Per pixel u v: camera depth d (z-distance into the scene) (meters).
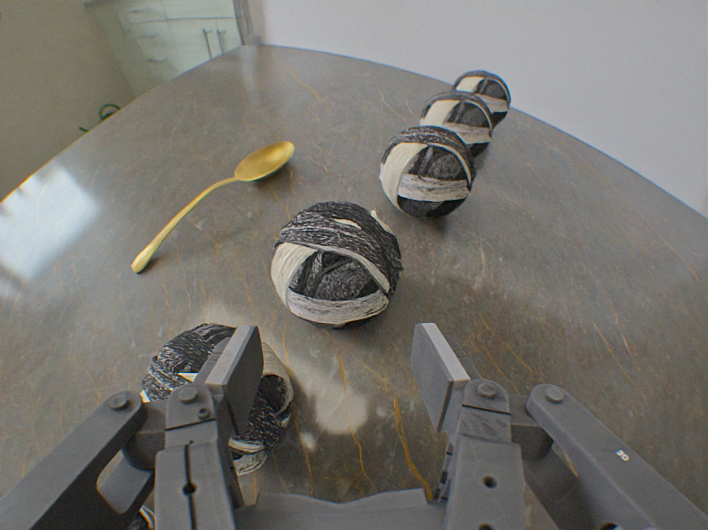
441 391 0.077
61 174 0.354
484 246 0.282
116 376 0.200
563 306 0.245
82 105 1.418
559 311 0.242
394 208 0.306
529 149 0.389
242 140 0.374
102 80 1.451
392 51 0.509
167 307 0.238
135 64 1.346
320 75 0.499
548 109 0.427
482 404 0.061
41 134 1.258
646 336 0.223
